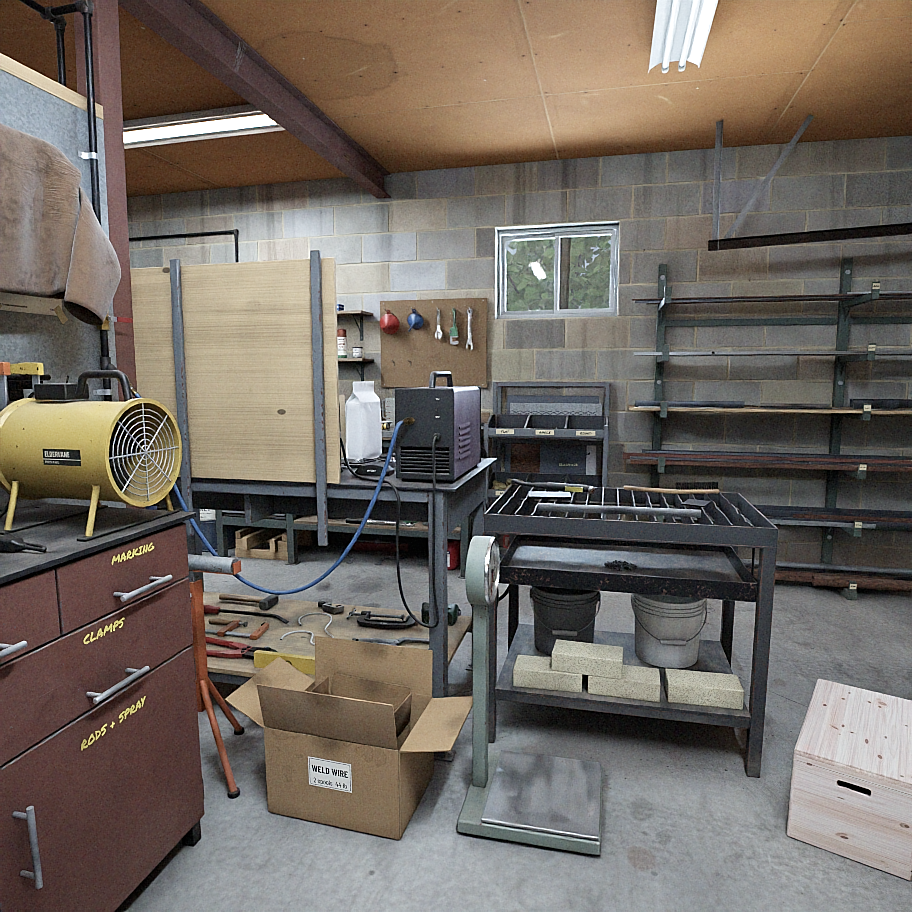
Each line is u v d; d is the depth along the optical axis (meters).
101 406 1.365
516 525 2.010
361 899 1.477
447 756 2.039
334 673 1.983
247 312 1.993
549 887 1.512
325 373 1.954
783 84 2.930
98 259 1.573
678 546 2.447
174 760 1.532
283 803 1.755
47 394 1.407
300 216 4.470
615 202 3.958
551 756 1.944
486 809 1.704
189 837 1.640
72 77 2.838
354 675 1.982
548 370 4.184
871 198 3.615
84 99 1.782
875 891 1.480
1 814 1.079
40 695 1.155
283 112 2.885
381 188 4.248
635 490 2.383
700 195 3.838
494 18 2.400
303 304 1.944
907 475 3.743
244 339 2.007
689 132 3.537
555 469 4.190
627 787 1.887
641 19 2.401
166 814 1.505
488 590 1.671
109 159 1.891
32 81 1.616
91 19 1.827
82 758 1.254
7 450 1.356
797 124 3.402
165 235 4.713
